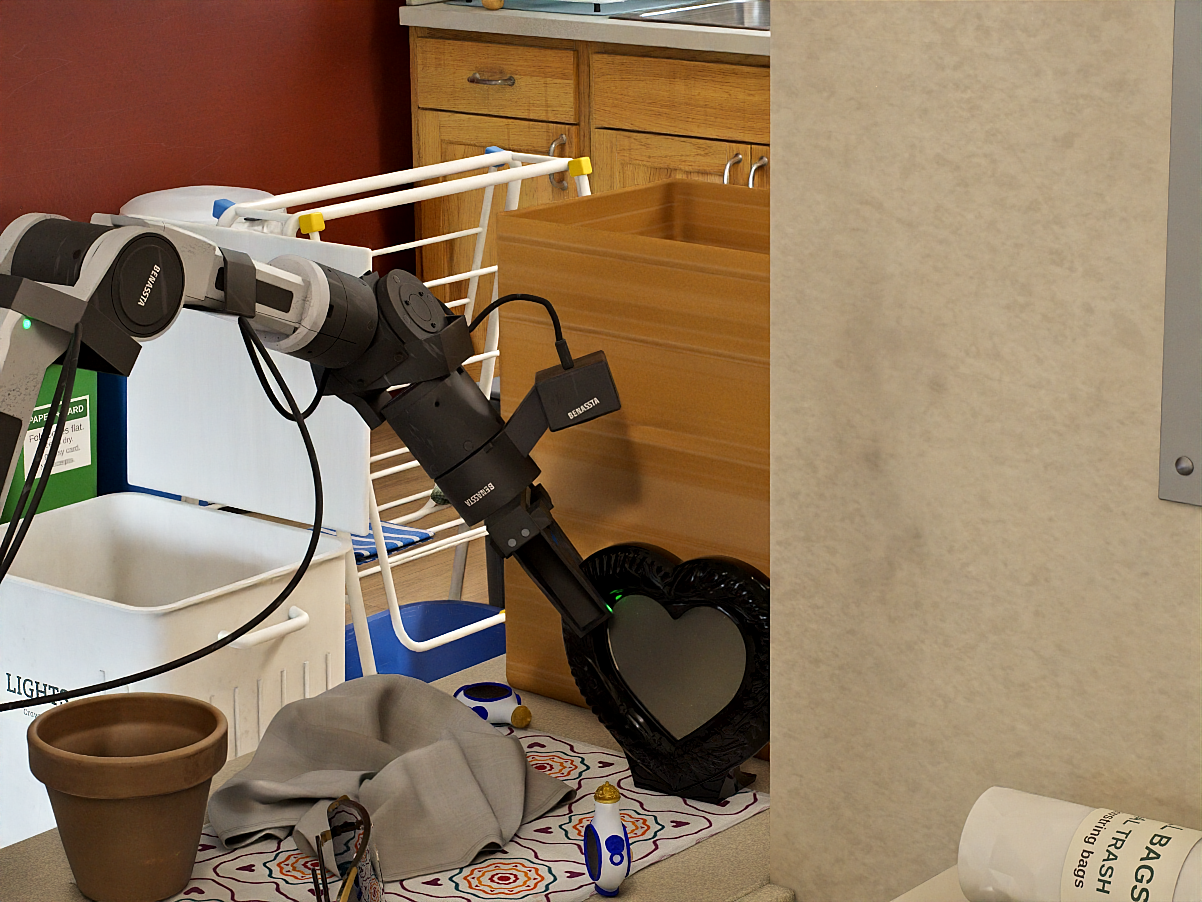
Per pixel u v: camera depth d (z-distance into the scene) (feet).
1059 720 5.274
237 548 12.809
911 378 5.326
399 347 6.027
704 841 5.963
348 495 12.397
